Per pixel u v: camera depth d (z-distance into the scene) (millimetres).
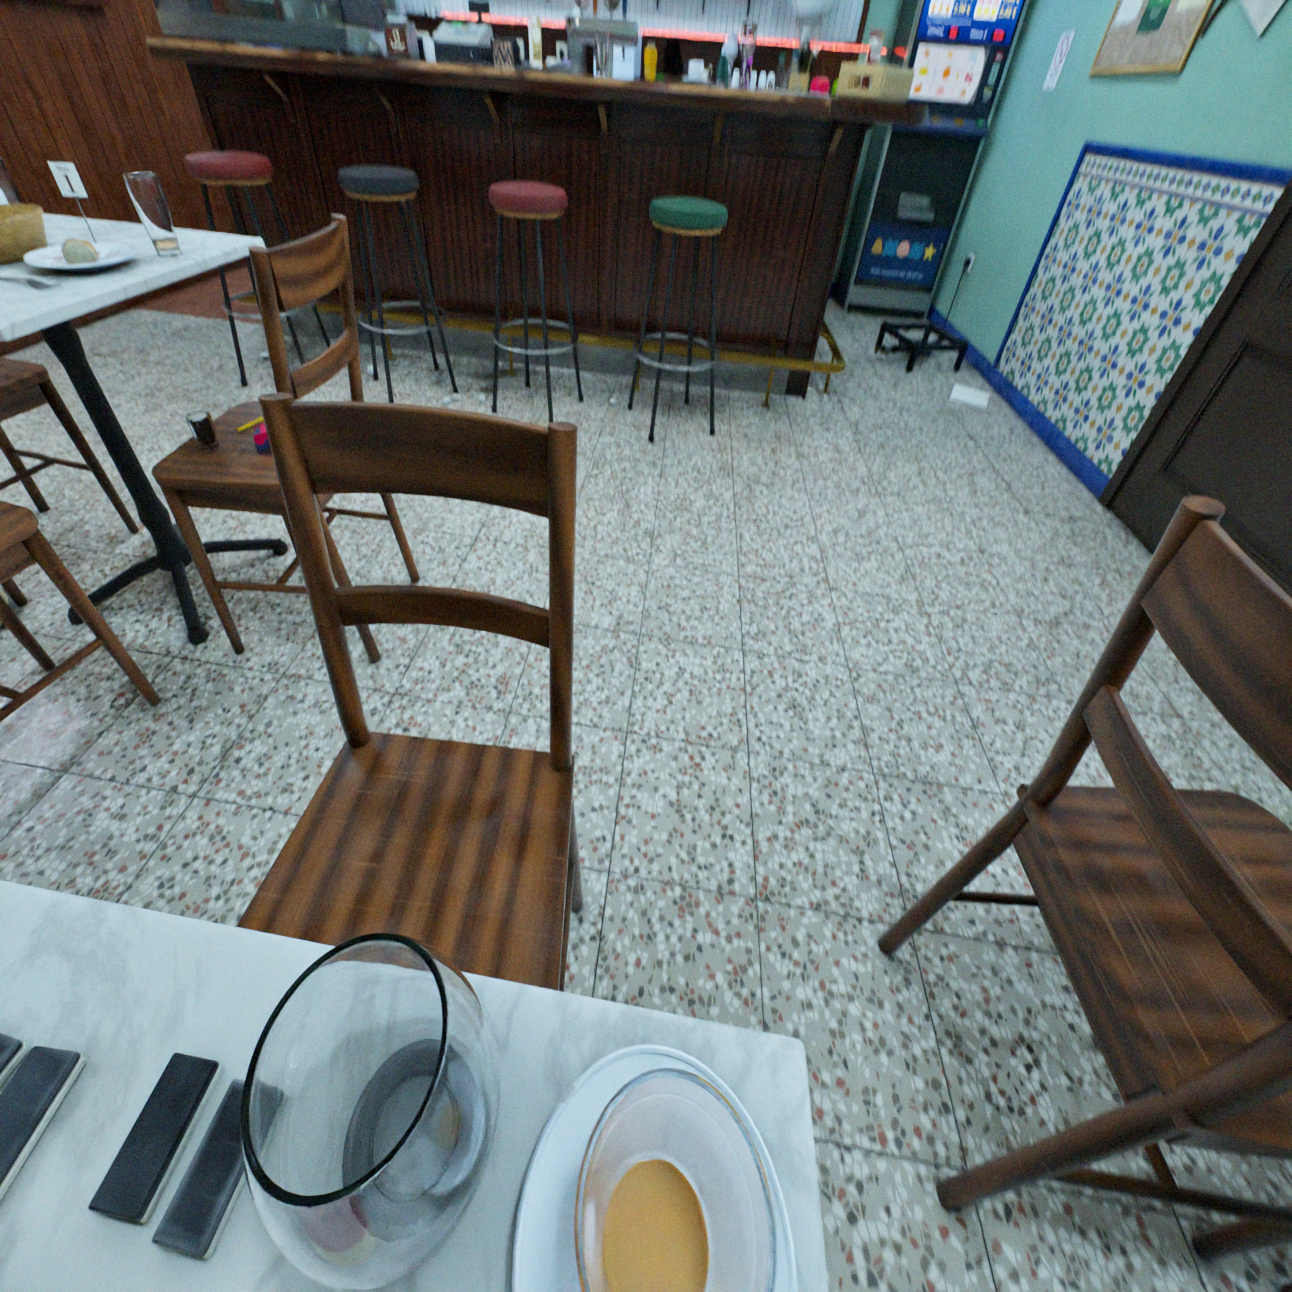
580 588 1744
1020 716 1485
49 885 1043
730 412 2769
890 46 3693
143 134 3275
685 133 2386
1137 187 2326
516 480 576
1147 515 2118
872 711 1465
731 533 2013
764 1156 233
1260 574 437
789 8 3657
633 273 2728
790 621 1696
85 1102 246
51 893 305
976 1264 774
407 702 1392
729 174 2452
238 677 1415
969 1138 868
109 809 1152
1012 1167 701
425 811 681
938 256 3920
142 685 1298
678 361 2932
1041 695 1543
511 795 703
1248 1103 475
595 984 984
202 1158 229
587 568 1817
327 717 1346
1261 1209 673
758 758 1340
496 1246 223
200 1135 241
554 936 591
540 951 580
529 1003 282
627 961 1013
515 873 635
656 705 1435
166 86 3385
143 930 295
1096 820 730
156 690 1371
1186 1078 526
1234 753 1441
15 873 1054
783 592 1793
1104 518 2257
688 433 2572
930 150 3602
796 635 1654
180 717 1320
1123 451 2264
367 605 656
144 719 1310
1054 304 2783
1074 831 717
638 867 1136
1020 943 1077
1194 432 1971
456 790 703
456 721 1361
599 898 1088
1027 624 1756
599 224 2638
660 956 1022
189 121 3558
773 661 1572
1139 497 2162
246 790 1201
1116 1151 589
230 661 1450
